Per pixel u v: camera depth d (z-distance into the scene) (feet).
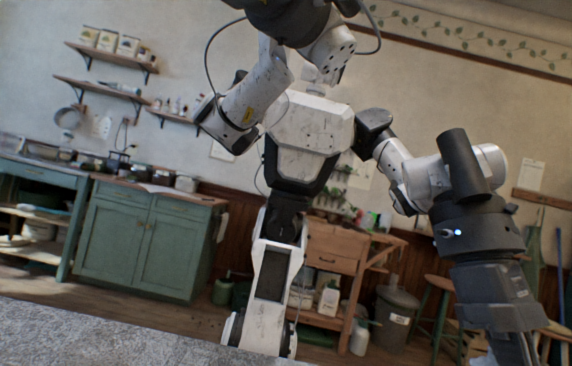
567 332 5.500
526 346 0.769
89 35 6.527
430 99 7.058
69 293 5.020
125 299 5.276
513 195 7.018
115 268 5.376
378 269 5.423
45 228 6.186
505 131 7.088
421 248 6.963
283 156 2.199
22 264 5.669
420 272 6.996
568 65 7.141
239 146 1.582
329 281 5.929
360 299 6.904
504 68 7.089
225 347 1.217
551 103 7.120
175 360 1.060
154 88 6.920
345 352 5.278
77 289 5.220
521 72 7.089
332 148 2.168
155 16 6.941
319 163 2.222
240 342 1.853
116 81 6.903
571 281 6.858
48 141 6.853
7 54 6.857
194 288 5.556
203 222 5.395
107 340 1.080
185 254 5.406
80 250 5.341
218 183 6.925
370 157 2.598
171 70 6.934
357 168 6.999
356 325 6.004
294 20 0.820
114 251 5.379
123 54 6.506
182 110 6.531
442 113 7.060
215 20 6.970
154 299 5.540
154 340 1.148
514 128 7.093
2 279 4.949
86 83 6.244
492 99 7.090
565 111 7.125
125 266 5.380
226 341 1.885
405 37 6.981
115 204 5.365
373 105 7.027
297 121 2.112
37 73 6.866
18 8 6.875
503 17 6.984
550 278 7.020
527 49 7.124
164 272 5.394
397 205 1.882
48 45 6.879
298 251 2.285
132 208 5.371
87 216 5.351
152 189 5.256
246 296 6.428
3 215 6.458
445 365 5.713
